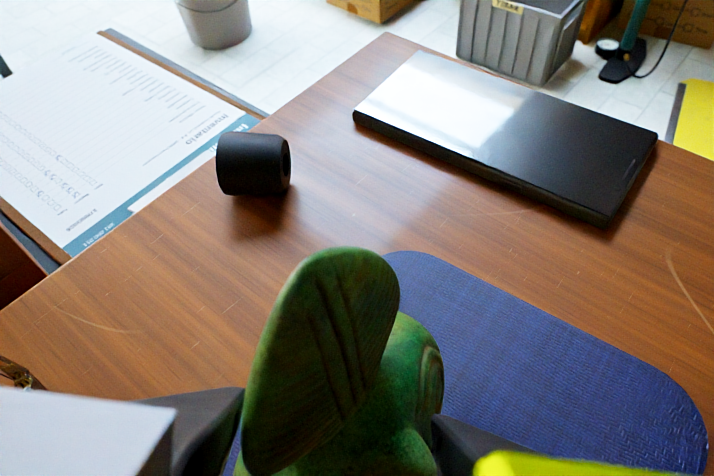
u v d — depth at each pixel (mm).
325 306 90
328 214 266
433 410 138
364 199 271
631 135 275
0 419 54
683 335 216
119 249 260
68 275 252
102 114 532
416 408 133
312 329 90
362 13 1784
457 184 274
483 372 209
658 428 192
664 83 1490
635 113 1421
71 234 437
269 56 1684
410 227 258
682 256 239
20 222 449
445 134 284
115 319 236
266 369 87
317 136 303
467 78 313
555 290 232
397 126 290
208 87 551
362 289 99
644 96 1461
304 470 119
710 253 239
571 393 202
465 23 1516
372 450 123
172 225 268
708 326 217
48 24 1887
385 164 286
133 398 213
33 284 373
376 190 275
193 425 84
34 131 522
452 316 225
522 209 261
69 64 591
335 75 338
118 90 555
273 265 249
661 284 231
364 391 123
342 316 95
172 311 237
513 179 263
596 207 247
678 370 207
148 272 251
